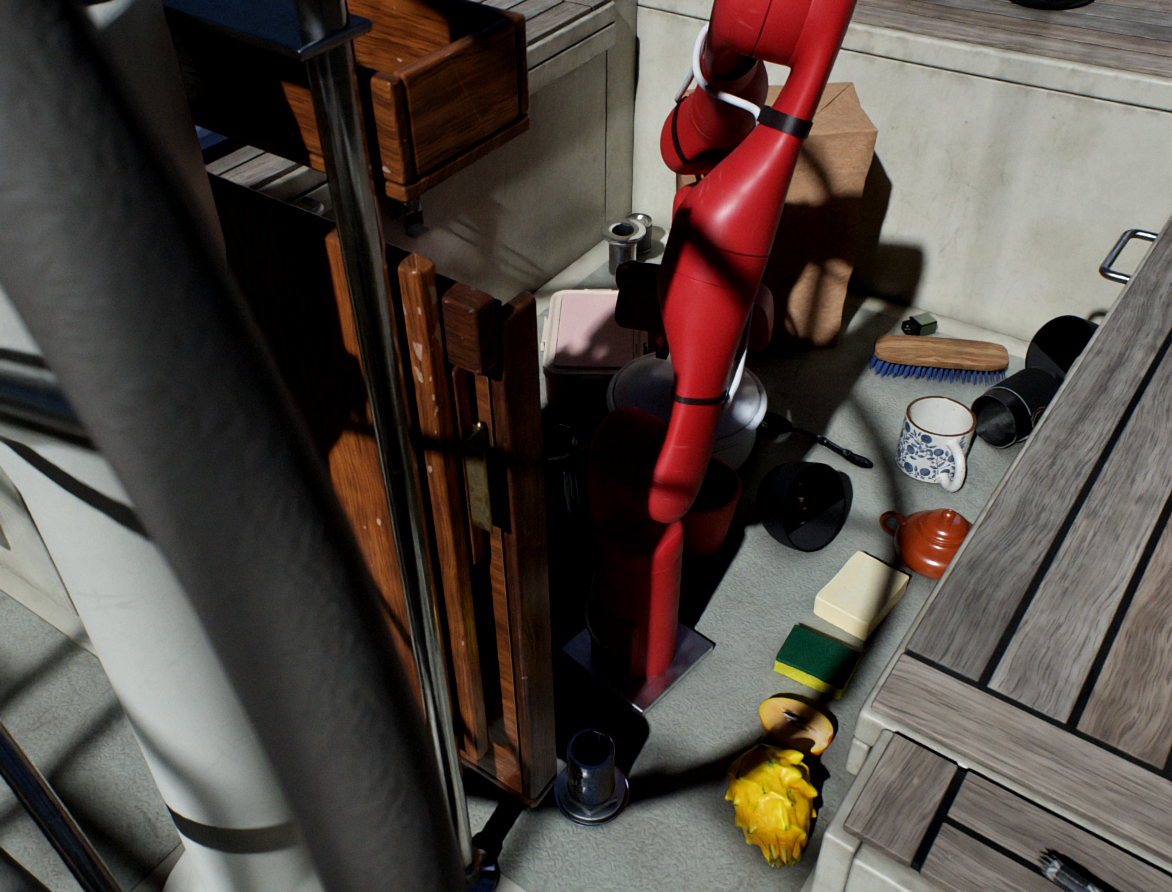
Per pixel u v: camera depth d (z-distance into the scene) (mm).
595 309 1670
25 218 138
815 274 1612
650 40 1800
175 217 148
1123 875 605
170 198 147
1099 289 1592
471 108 585
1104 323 1012
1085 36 1502
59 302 143
